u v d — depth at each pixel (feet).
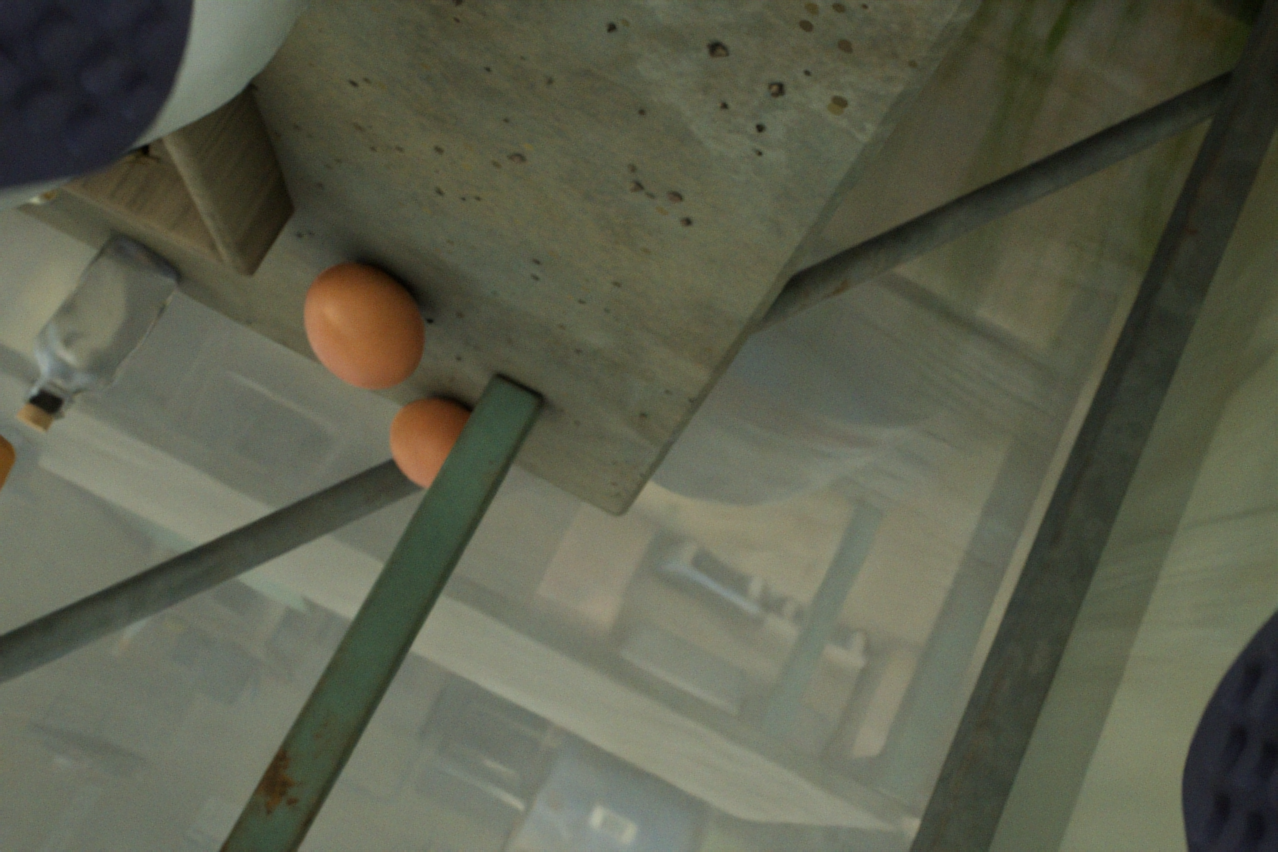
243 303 2.222
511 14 1.085
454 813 2.511
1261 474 1.976
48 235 2.661
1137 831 1.798
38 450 2.551
